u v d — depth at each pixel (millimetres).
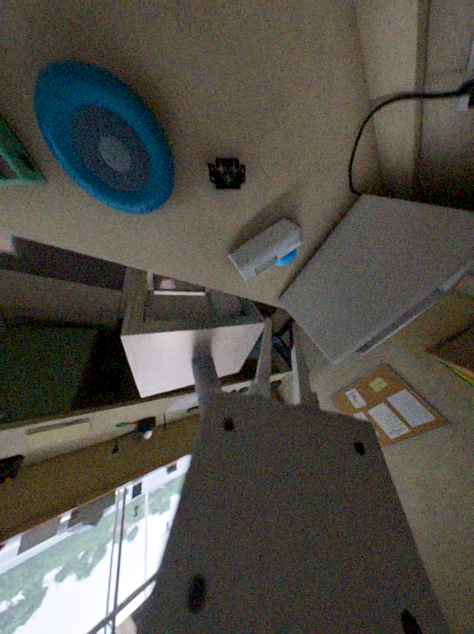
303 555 53
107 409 825
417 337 652
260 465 70
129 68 133
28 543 734
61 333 983
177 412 1343
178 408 1277
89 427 856
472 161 226
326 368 1987
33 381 750
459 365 224
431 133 229
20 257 743
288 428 83
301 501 63
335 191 321
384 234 300
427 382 1284
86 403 1214
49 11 103
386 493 69
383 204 308
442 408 1193
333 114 224
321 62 180
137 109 129
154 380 542
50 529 786
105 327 1236
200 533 54
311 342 2214
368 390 1592
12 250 713
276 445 77
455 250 223
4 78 113
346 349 322
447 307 597
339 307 348
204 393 469
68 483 902
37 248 750
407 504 1234
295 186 279
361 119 244
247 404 89
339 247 369
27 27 104
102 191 154
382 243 300
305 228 358
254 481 66
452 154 235
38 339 889
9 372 724
